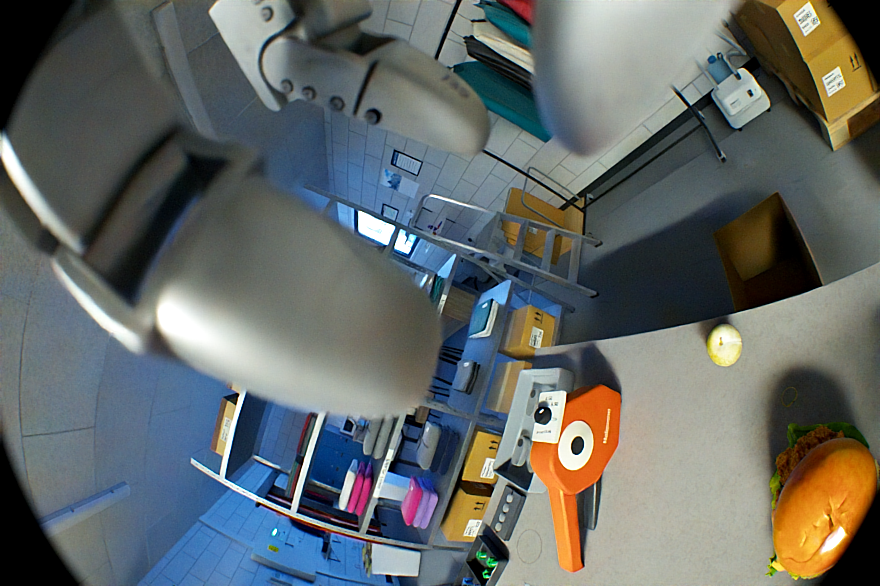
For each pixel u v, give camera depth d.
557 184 2.156
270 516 2.493
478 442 1.461
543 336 1.766
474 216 3.112
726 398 0.175
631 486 0.234
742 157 0.734
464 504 1.307
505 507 0.397
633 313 1.309
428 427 1.530
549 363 0.525
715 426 0.173
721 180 0.878
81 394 0.362
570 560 0.207
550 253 1.737
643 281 1.311
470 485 1.505
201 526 1.431
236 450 1.049
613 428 0.292
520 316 1.847
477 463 1.423
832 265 0.260
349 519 1.273
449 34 1.281
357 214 4.090
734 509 0.098
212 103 0.857
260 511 2.471
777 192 0.364
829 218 0.264
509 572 0.301
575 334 1.734
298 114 1.767
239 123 1.169
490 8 0.806
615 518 0.224
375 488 1.167
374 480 1.251
